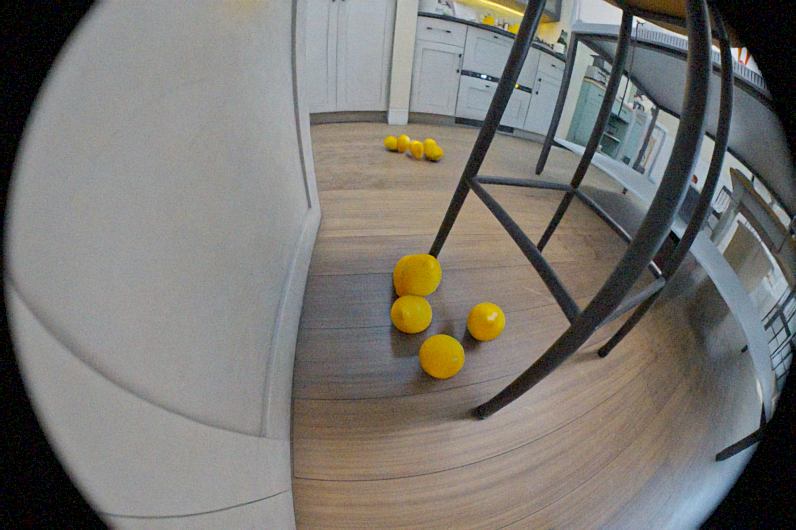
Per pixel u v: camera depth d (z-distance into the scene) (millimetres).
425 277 334
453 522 157
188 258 123
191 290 124
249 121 197
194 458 66
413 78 1347
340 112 1527
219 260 166
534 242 602
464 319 408
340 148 1052
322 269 469
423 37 1119
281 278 326
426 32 1091
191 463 61
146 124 61
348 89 1352
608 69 1219
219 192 162
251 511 84
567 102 1431
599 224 758
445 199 726
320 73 1224
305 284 436
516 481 196
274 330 278
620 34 124
